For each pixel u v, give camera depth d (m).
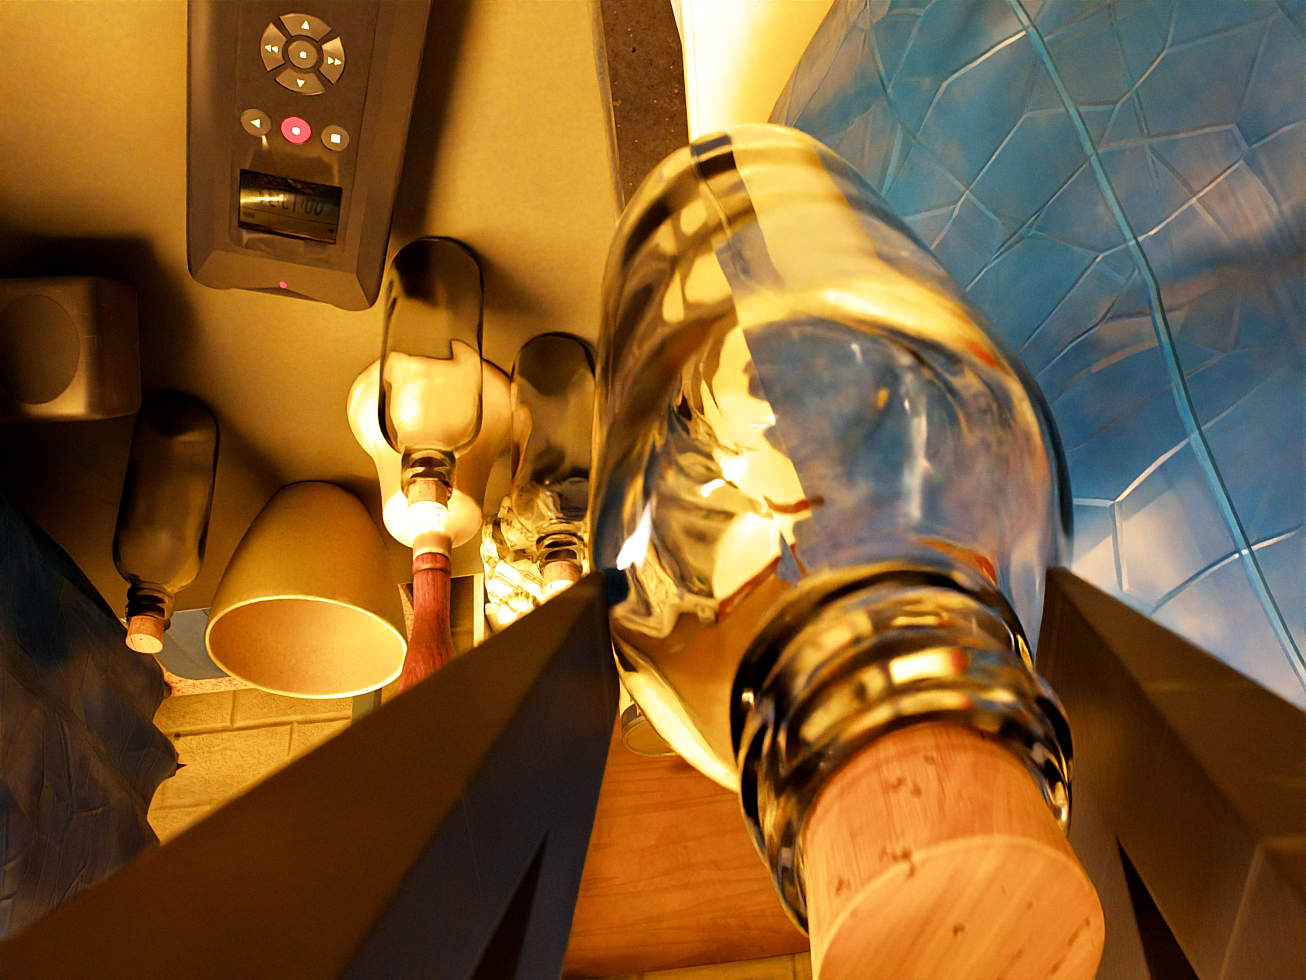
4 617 0.388
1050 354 0.252
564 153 0.389
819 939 0.051
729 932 1.676
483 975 0.063
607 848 1.759
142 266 0.409
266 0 0.288
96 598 0.491
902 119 0.304
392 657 0.540
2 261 0.398
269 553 0.483
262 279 0.372
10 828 0.360
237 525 0.552
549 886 0.069
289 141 0.326
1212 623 0.211
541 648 0.069
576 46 0.355
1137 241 0.243
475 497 0.462
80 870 0.420
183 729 1.942
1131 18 0.253
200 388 0.468
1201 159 0.234
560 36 0.351
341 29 0.298
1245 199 0.227
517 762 0.062
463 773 0.056
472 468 0.464
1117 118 0.253
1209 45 0.237
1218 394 0.213
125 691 0.499
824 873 0.053
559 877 0.071
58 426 0.477
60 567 0.460
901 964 0.051
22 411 0.365
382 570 0.508
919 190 0.299
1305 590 0.196
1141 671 0.061
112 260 0.405
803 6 0.385
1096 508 0.227
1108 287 0.247
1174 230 0.237
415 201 0.400
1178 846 0.054
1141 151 0.245
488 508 0.560
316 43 0.300
